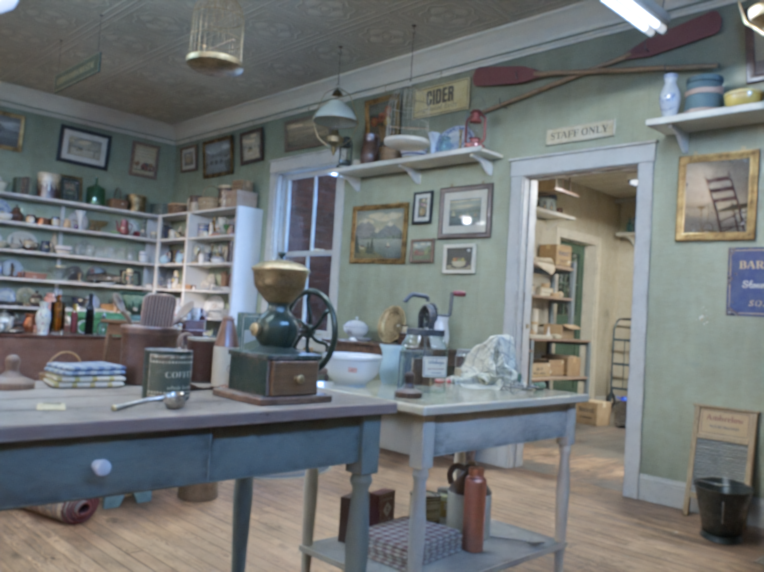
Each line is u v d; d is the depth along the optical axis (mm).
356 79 6193
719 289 3957
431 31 5205
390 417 2046
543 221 7879
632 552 3171
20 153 7325
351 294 6128
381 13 4946
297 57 5913
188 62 3576
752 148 3886
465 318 5223
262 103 7162
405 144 5012
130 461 1315
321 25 5218
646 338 4231
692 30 4134
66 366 1649
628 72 4444
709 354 3969
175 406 1423
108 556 2724
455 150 5031
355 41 5487
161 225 8102
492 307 5057
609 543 3285
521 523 3531
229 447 1487
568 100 4738
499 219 5070
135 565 2650
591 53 4640
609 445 6052
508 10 4772
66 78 5649
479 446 2132
